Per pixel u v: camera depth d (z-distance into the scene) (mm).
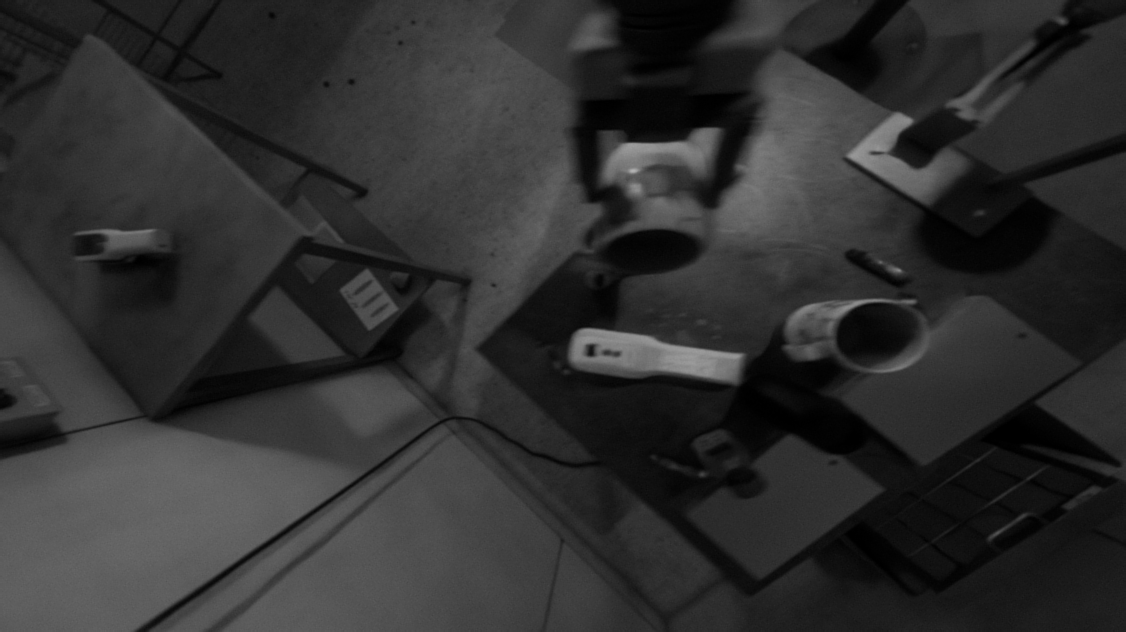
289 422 930
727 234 471
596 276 486
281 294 1388
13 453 550
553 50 1389
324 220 1295
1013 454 791
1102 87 1029
